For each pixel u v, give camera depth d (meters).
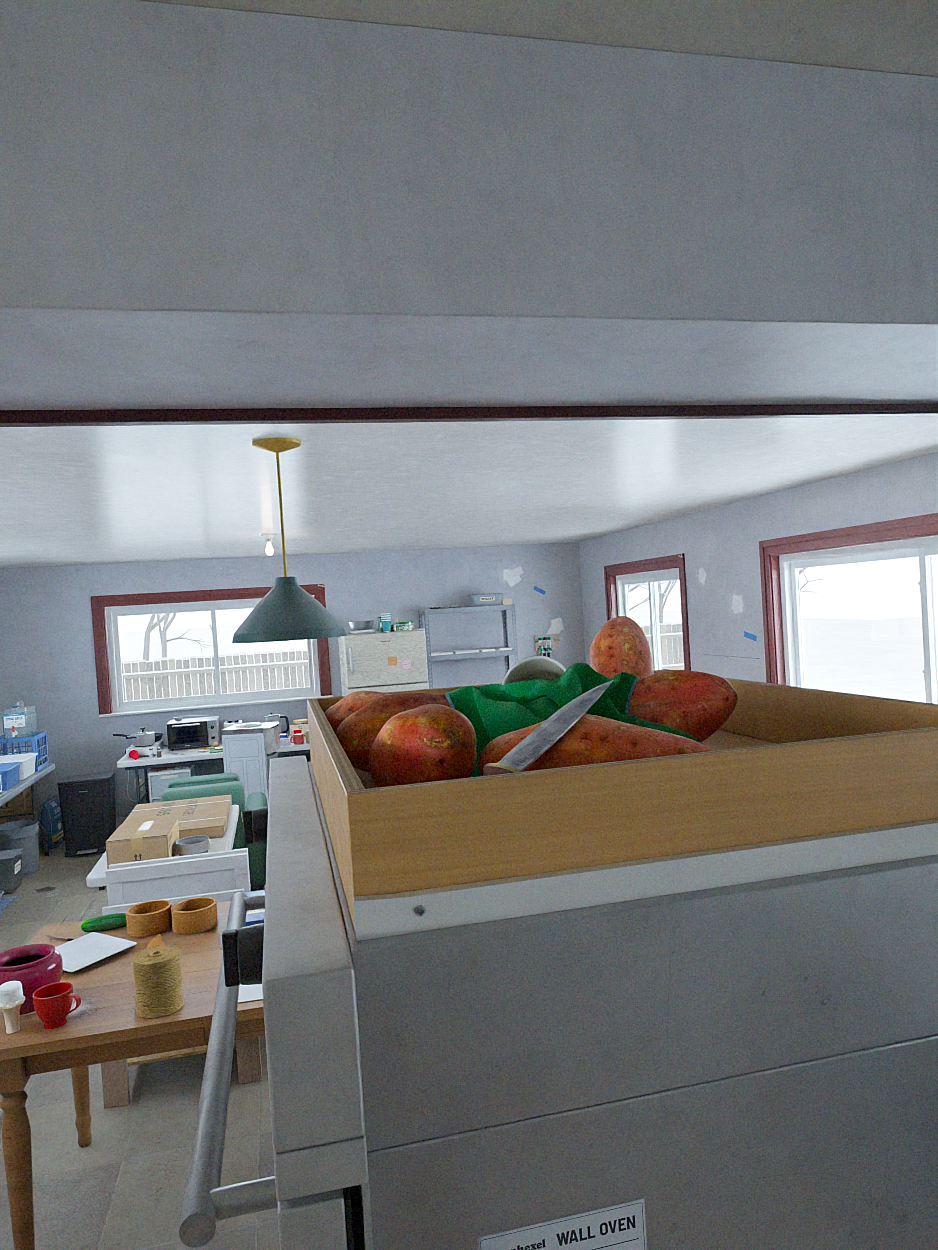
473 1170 0.511
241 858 3.580
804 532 4.934
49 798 7.451
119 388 1.042
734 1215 0.551
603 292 0.892
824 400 1.359
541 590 8.465
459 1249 0.509
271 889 0.604
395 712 0.861
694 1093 0.544
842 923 0.568
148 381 1.020
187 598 7.690
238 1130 3.020
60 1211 2.655
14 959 2.465
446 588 8.245
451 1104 0.508
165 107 0.792
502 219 0.867
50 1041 2.203
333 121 0.827
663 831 0.555
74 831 6.816
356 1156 0.462
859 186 0.961
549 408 1.283
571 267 0.884
